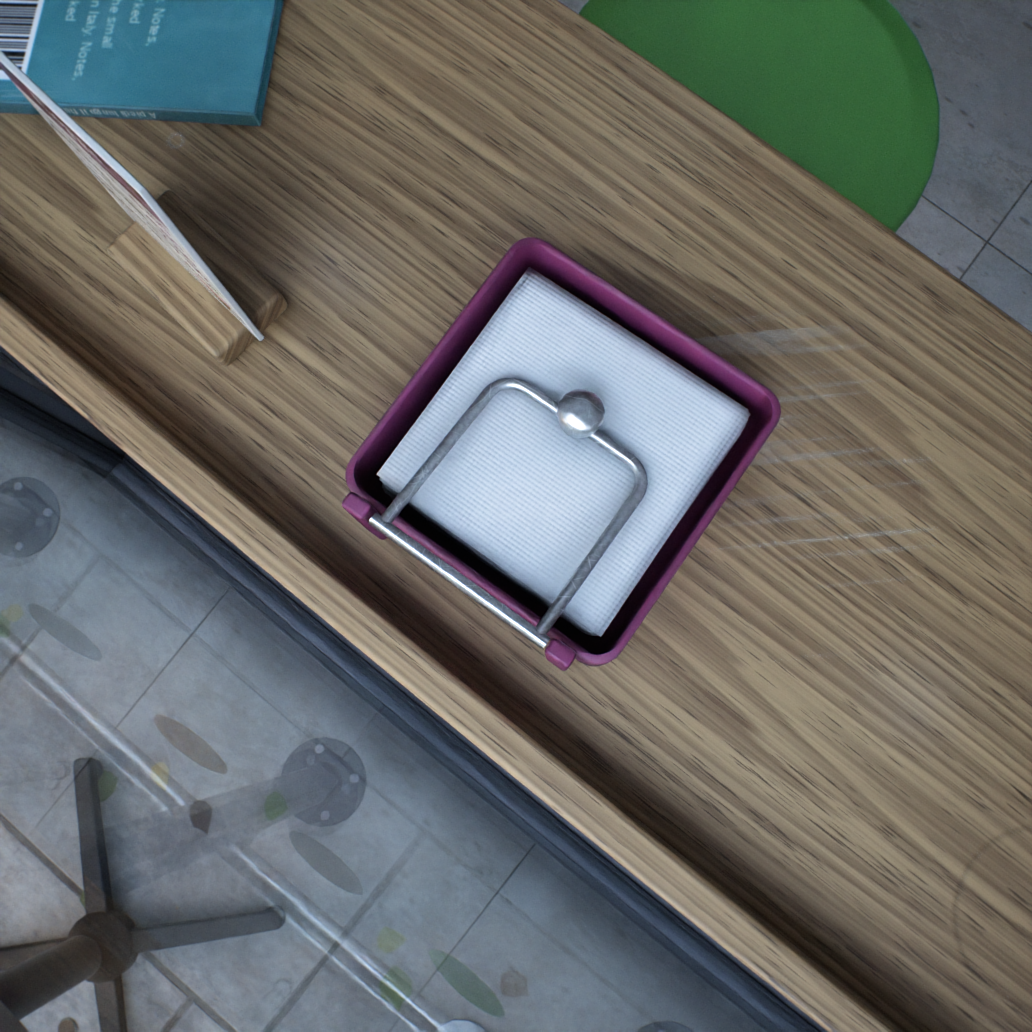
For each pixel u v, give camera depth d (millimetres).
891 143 820
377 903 1454
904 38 840
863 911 445
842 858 449
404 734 1494
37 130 521
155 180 514
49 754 1501
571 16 524
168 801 1485
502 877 1456
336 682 1509
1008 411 482
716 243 500
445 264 502
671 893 415
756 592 470
